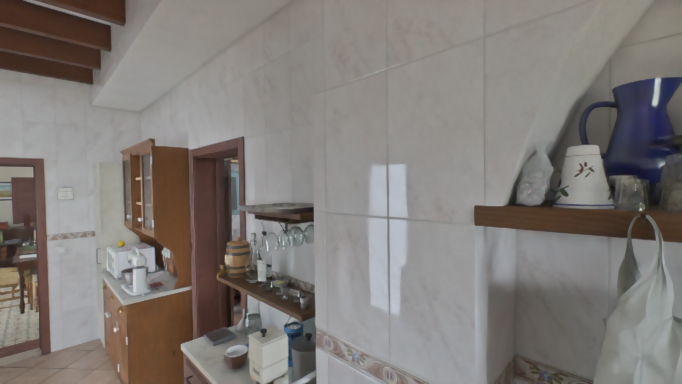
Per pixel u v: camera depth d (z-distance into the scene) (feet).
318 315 3.479
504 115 2.053
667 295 1.482
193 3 5.287
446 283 2.376
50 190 10.918
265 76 5.894
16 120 10.321
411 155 2.567
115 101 11.214
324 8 3.275
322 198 3.378
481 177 2.169
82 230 11.542
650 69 2.228
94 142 11.771
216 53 7.285
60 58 9.161
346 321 3.163
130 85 9.482
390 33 2.684
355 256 3.050
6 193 20.738
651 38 2.220
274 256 5.835
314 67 3.416
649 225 1.571
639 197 2.009
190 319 8.935
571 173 1.887
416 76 2.514
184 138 9.147
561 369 2.657
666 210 1.623
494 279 2.499
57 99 11.029
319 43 3.346
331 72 3.224
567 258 2.606
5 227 19.987
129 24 6.882
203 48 7.013
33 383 9.223
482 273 2.319
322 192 3.375
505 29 2.035
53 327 11.000
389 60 2.699
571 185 1.874
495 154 2.099
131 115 12.602
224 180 9.240
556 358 2.681
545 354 2.739
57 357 10.627
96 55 9.754
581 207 1.814
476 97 2.179
